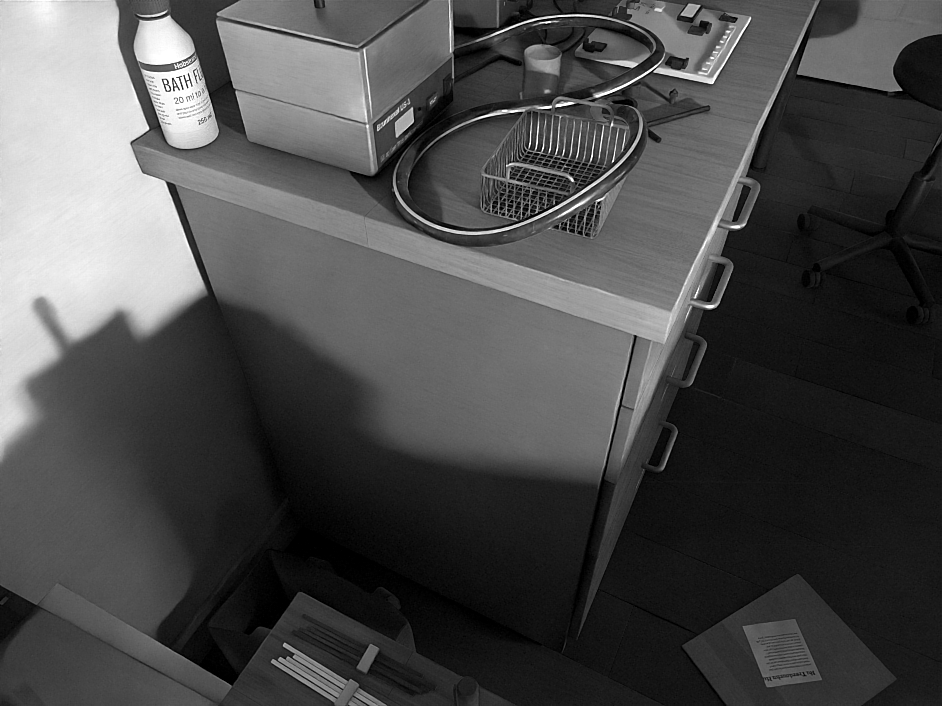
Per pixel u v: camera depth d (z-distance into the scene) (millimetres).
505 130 787
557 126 792
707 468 1506
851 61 2604
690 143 765
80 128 718
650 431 1096
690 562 1360
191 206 825
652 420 1043
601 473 801
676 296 598
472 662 1235
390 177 725
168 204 852
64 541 881
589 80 866
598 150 757
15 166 671
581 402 736
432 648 1252
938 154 1694
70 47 682
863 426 1580
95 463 884
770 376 1683
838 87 2657
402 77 699
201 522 1127
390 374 866
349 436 1022
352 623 521
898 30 2479
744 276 1929
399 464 1008
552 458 826
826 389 1654
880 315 1821
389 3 682
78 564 916
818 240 2035
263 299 886
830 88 2653
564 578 1006
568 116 715
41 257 726
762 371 1694
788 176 2258
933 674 1219
